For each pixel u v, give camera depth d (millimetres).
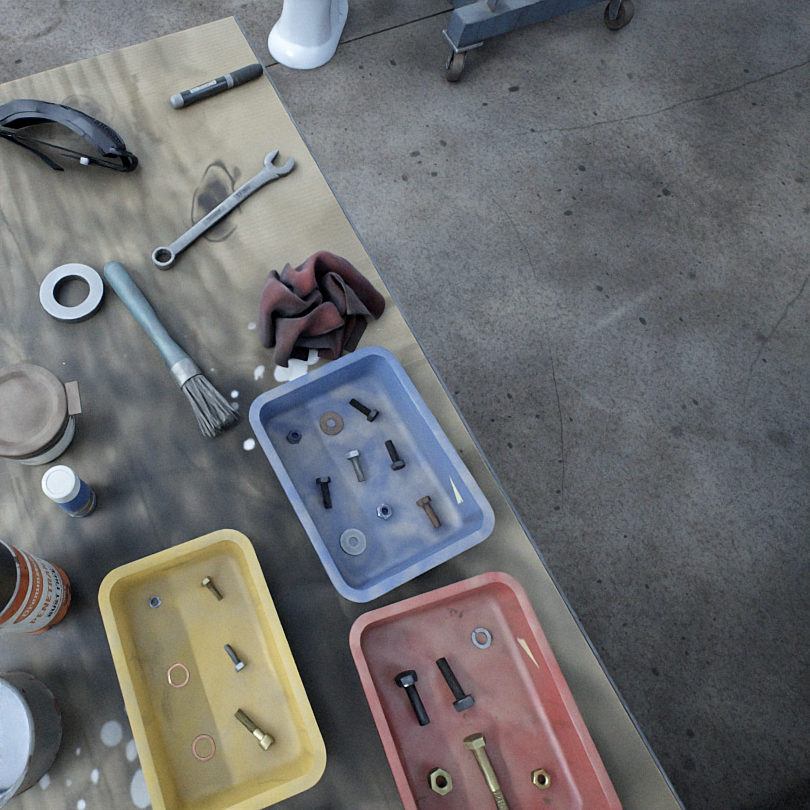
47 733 516
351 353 637
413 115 1935
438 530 610
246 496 628
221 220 753
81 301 714
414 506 619
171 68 847
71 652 576
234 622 581
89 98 828
